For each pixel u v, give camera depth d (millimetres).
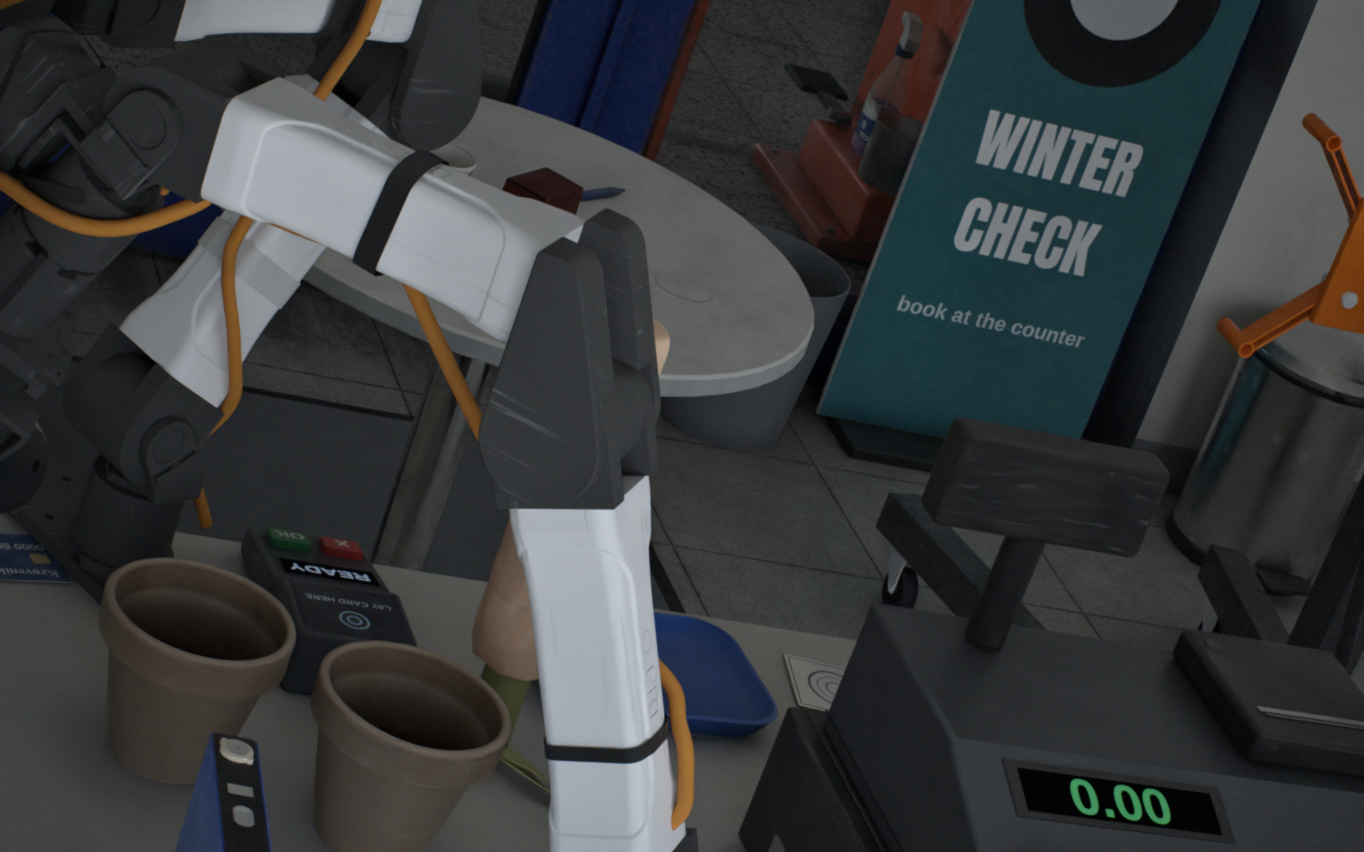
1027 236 5011
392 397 4641
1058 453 1868
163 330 1967
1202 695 1961
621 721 1622
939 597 4440
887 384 5068
